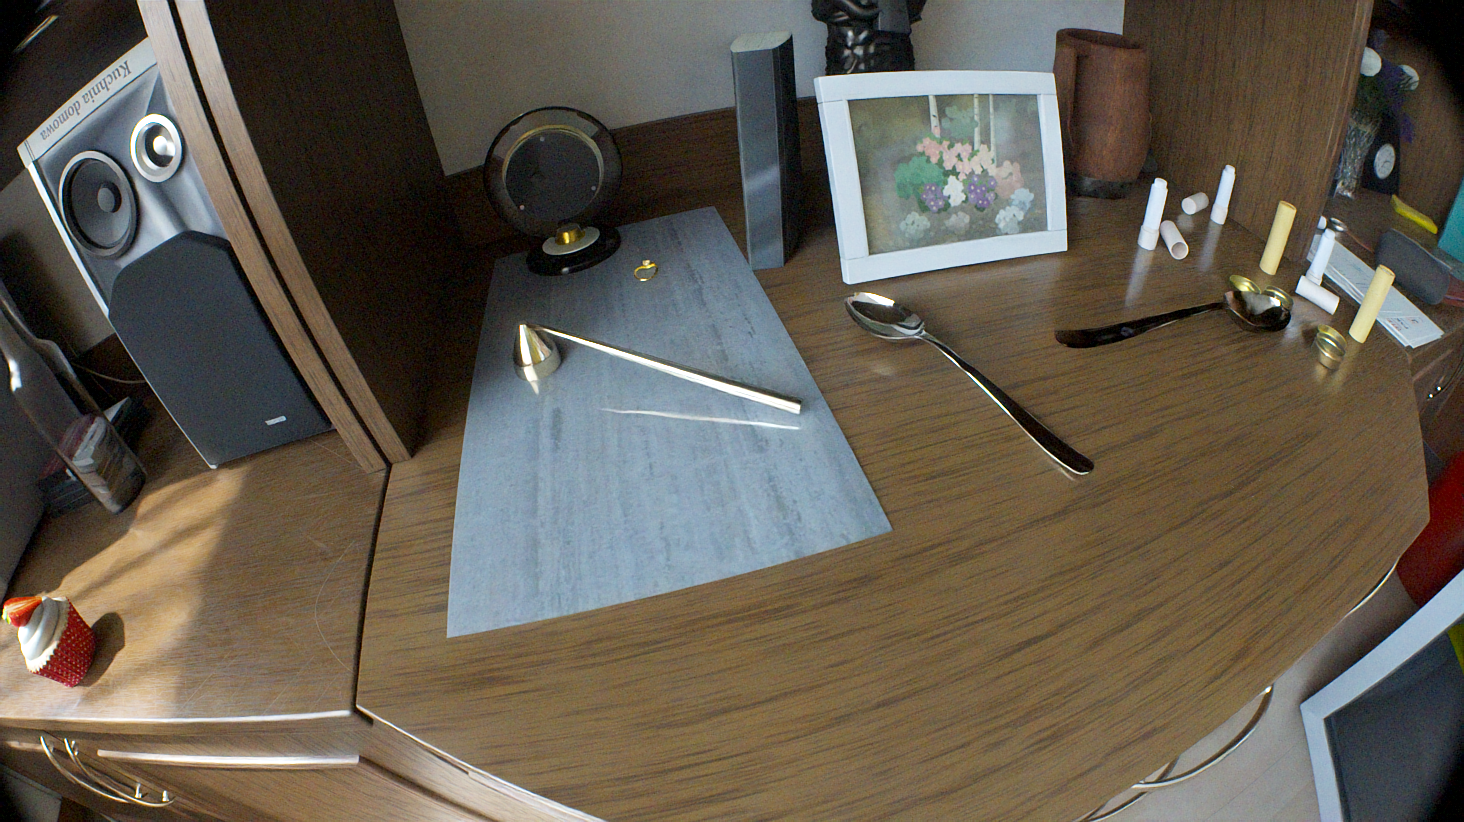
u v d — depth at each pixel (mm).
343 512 329
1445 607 284
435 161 508
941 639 236
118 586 294
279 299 258
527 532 303
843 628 247
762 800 198
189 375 309
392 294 371
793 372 370
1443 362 407
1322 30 275
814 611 255
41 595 288
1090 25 540
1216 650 200
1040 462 297
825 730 215
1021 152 409
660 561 282
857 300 404
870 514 287
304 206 256
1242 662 191
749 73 357
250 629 267
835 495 298
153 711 221
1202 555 236
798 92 566
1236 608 211
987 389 325
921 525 280
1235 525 243
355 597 282
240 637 263
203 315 285
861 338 390
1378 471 237
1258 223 462
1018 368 352
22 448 342
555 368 401
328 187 286
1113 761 180
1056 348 362
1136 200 530
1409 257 360
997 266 442
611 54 499
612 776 209
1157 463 282
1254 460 269
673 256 499
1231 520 246
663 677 240
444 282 493
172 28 145
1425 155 509
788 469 314
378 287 349
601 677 242
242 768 282
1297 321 358
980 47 554
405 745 282
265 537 320
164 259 251
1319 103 319
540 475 332
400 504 329
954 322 393
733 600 264
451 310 492
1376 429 261
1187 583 228
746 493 306
